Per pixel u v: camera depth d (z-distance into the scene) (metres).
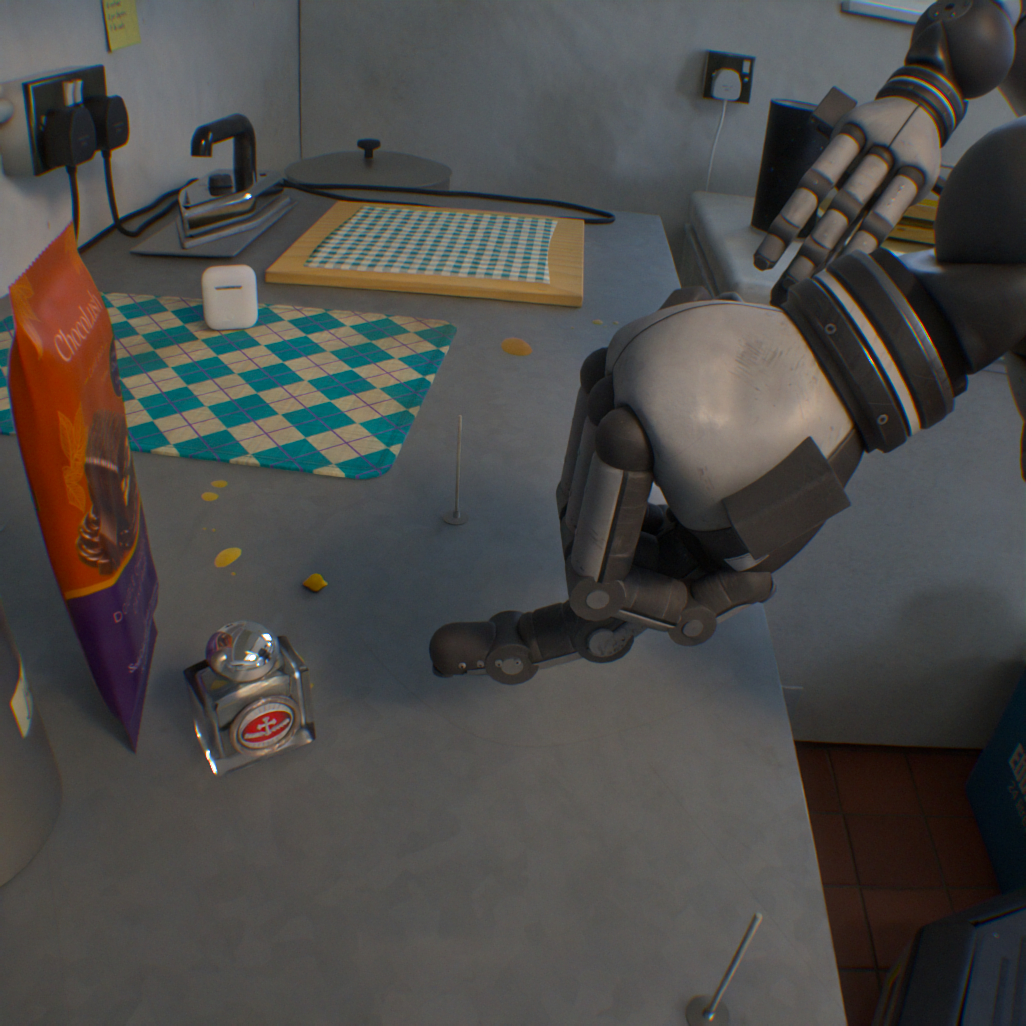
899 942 1.206
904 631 1.362
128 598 0.323
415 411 0.608
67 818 0.311
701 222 1.377
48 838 0.303
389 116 1.611
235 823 0.320
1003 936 0.946
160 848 0.306
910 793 1.462
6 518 0.473
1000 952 0.927
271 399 0.610
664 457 0.242
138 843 0.307
